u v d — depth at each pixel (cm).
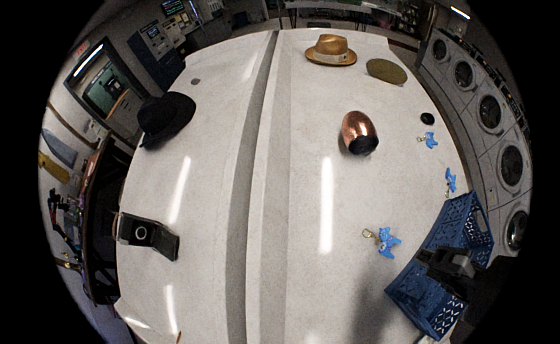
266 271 25.2
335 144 41.0
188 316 25.0
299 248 31.9
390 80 48.3
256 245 26.0
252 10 346.2
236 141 35.9
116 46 66.4
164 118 49.4
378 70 48.1
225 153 44.9
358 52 62.6
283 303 26.0
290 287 28.3
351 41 68.3
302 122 45.5
